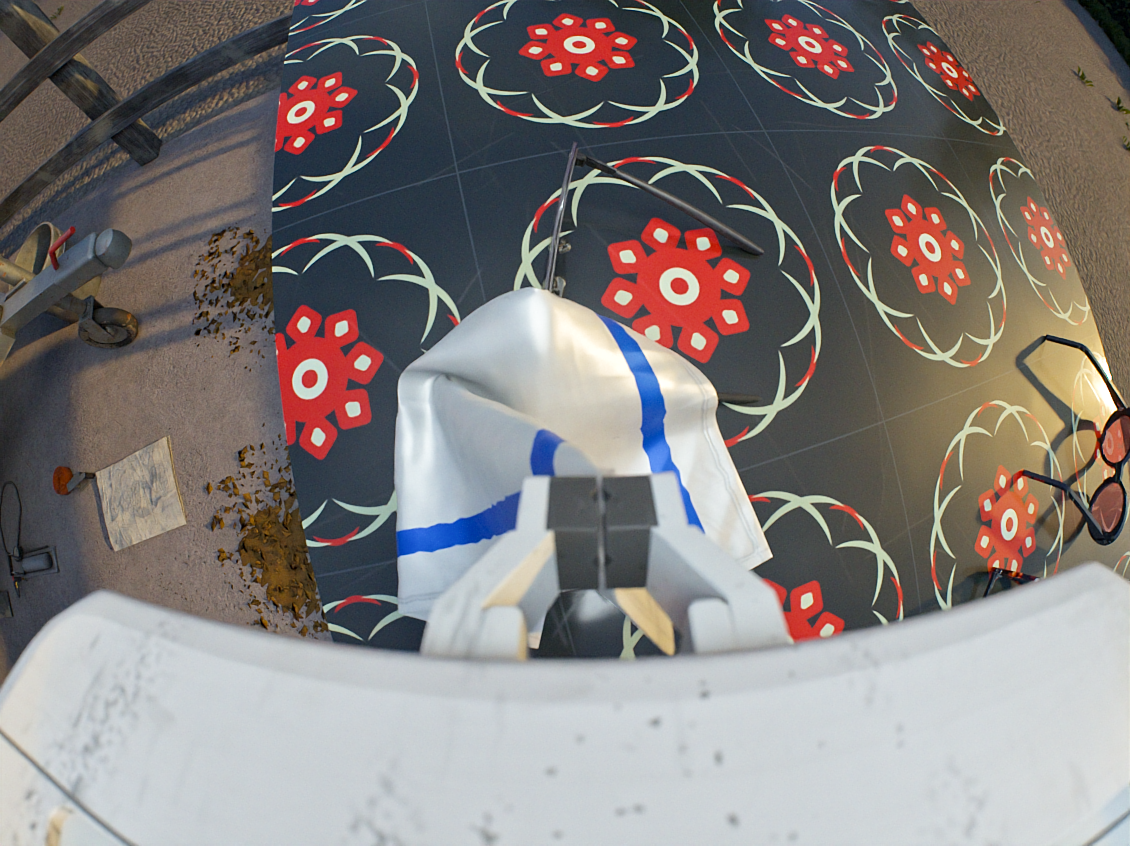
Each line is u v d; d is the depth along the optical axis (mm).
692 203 292
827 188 301
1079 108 1560
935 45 356
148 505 968
